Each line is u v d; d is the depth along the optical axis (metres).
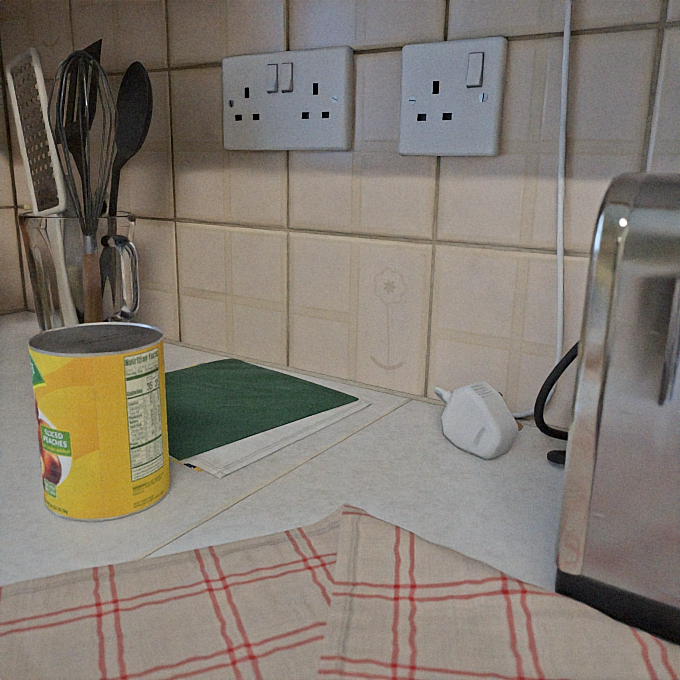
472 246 0.544
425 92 0.529
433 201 0.554
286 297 0.664
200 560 0.347
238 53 0.635
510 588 0.308
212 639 0.289
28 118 0.653
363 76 0.566
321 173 0.609
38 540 0.364
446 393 0.502
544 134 0.494
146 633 0.292
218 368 0.664
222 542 0.366
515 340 0.539
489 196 0.526
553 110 0.487
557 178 0.495
